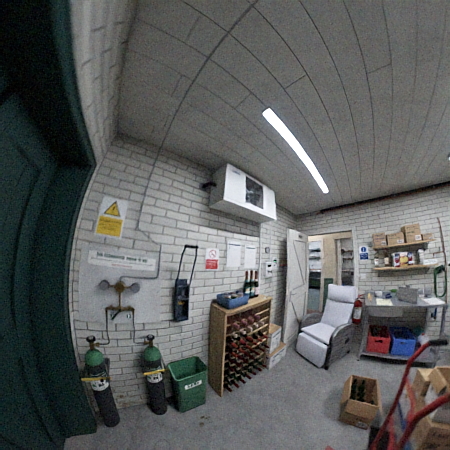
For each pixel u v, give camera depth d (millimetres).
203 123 867
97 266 647
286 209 2613
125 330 671
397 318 907
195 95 638
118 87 452
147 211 972
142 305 797
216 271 1318
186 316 970
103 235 717
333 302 1658
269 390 815
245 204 1309
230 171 1246
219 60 429
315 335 1311
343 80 394
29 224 255
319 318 1719
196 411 543
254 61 426
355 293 1432
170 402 583
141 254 877
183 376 785
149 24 195
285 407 569
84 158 484
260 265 1713
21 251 202
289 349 1540
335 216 2173
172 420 405
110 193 786
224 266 1390
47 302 284
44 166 294
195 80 538
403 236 1051
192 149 1151
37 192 286
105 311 607
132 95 552
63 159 423
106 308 593
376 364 667
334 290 1685
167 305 940
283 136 935
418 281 820
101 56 187
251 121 835
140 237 910
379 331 1010
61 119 223
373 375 548
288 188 1764
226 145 1099
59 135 283
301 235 2285
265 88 577
